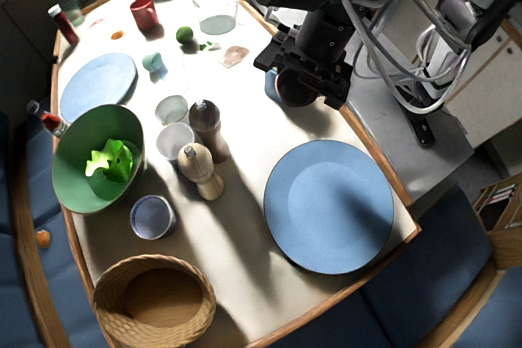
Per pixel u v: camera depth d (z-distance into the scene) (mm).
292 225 427
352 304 651
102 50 617
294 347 606
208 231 447
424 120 563
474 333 493
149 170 484
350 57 638
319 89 249
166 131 460
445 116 587
